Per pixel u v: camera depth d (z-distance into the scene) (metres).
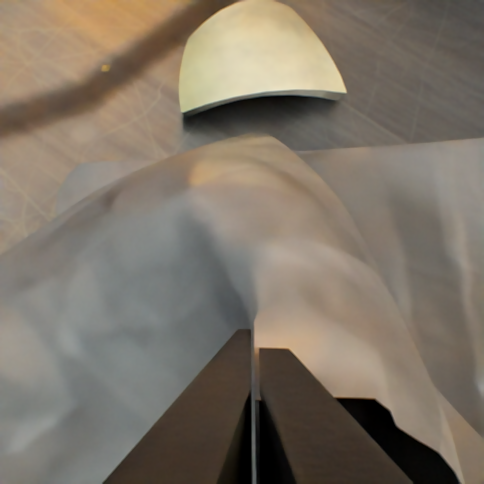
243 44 0.225
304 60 0.227
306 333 0.120
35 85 0.234
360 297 0.129
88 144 0.227
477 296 0.208
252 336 0.128
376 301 0.131
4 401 0.166
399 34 0.242
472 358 0.203
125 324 0.157
